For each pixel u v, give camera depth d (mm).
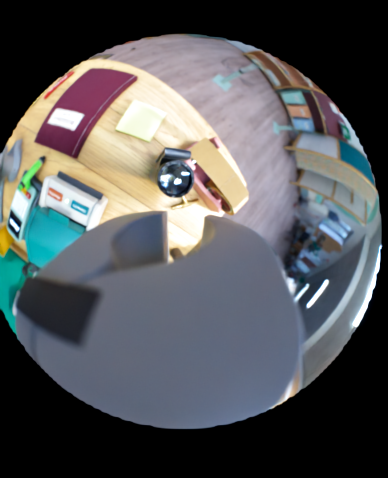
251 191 1324
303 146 778
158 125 151
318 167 726
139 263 58
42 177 97
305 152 797
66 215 127
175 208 261
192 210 294
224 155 239
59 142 79
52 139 64
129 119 125
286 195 1787
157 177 98
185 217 297
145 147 176
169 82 379
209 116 672
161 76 315
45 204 97
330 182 795
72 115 61
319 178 1024
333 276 1601
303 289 4893
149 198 237
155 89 102
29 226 65
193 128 181
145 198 234
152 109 127
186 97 515
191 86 442
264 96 522
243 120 749
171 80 367
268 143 991
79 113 67
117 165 174
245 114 704
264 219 1816
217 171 168
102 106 83
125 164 180
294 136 1020
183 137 188
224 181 176
